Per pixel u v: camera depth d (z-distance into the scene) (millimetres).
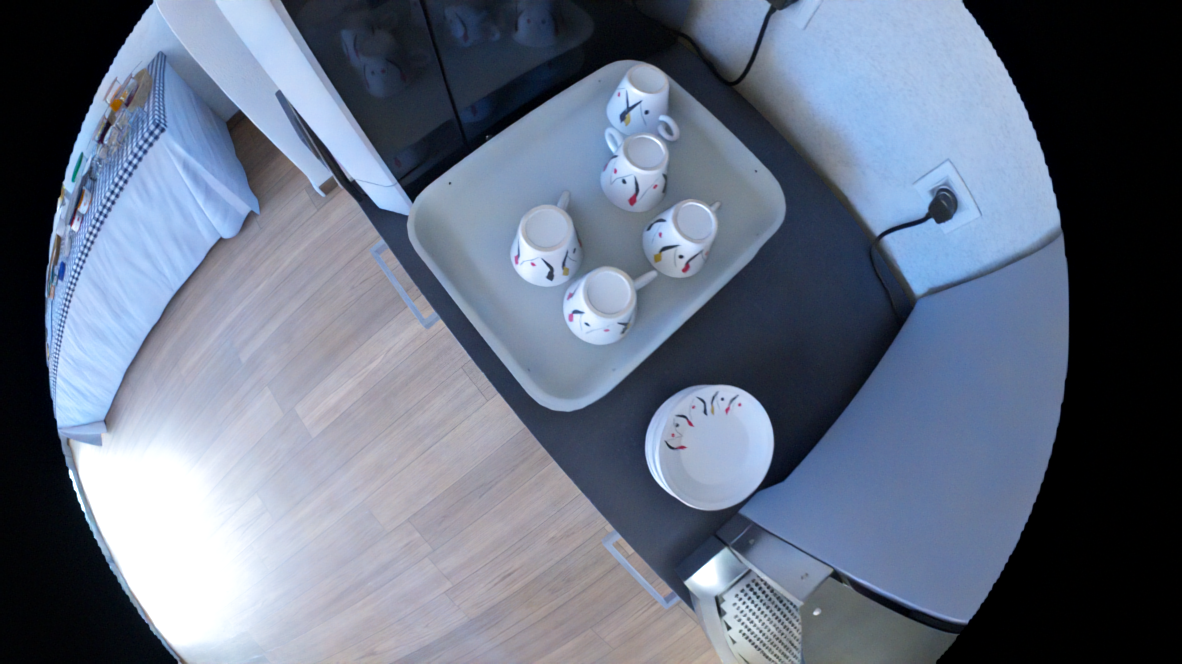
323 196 1423
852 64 369
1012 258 283
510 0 298
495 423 1303
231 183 1169
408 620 1171
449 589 1200
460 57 326
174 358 1310
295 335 1340
